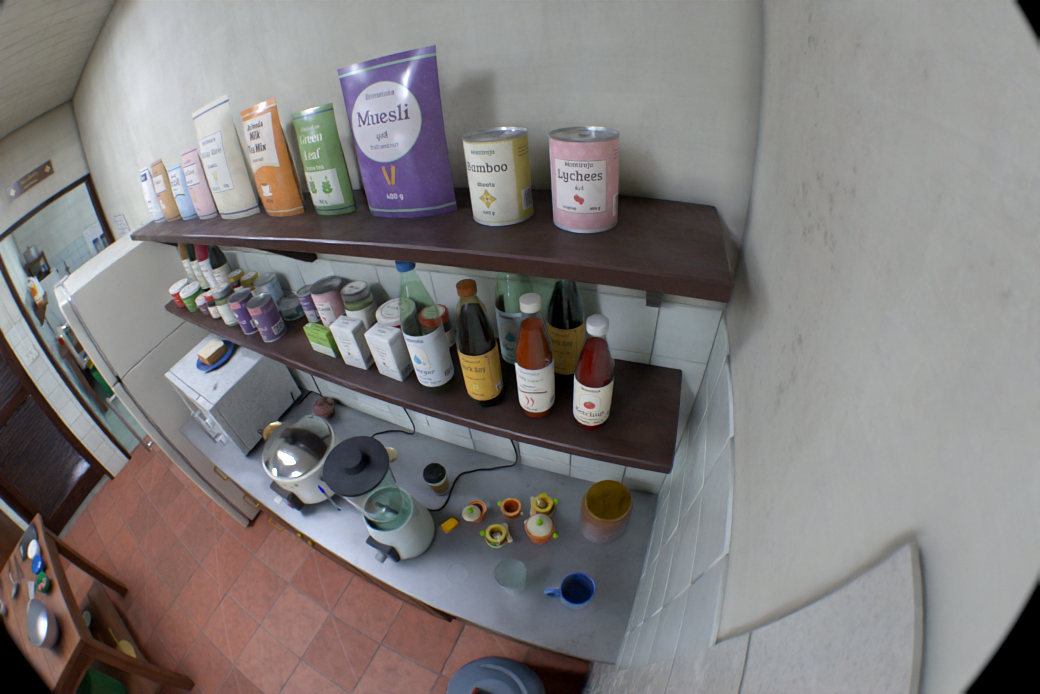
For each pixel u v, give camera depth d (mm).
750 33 348
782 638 123
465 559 874
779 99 317
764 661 126
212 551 1534
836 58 169
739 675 142
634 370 711
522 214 492
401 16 497
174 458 1277
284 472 914
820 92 209
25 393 1179
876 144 139
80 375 2151
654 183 530
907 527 80
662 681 271
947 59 59
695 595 323
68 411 1492
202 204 778
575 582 787
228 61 651
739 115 421
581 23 429
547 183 596
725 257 383
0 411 921
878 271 146
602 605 736
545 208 530
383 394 721
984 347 60
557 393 686
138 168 1120
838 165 195
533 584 804
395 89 448
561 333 637
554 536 857
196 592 1293
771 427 285
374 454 747
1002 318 52
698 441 594
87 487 1632
